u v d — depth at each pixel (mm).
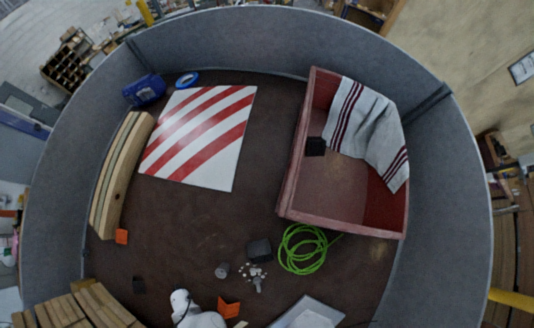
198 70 523
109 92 327
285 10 219
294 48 351
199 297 284
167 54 411
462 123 135
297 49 352
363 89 276
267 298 292
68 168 220
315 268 309
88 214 323
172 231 338
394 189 234
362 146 394
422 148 309
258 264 321
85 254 249
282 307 283
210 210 357
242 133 411
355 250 324
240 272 314
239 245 335
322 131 407
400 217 197
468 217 106
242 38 346
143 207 352
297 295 293
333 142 394
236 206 361
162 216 348
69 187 230
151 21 909
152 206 355
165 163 389
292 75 490
